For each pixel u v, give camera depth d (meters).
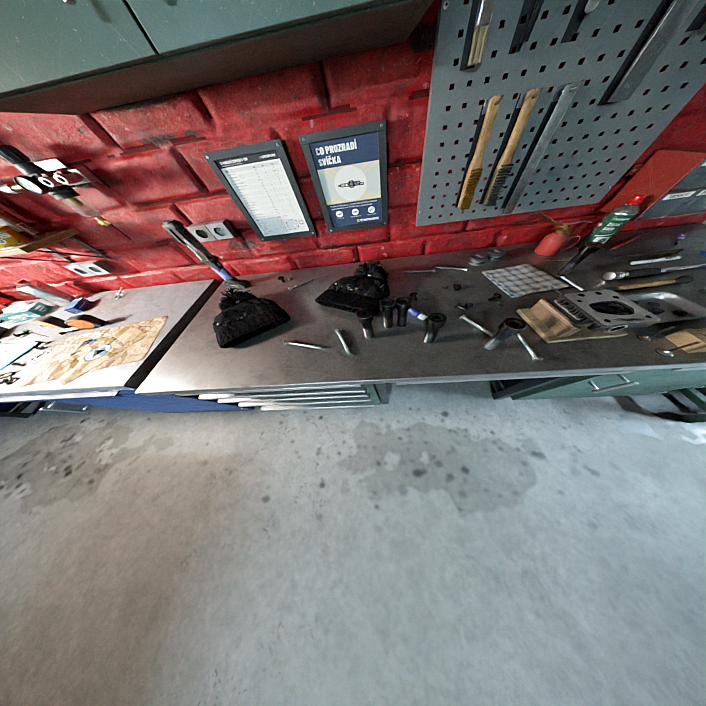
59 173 0.513
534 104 0.456
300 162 0.587
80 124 0.506
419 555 0.790
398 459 1.021
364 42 0.372
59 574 0.886
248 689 0.642
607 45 0.406
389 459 1.026
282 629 0.712
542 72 0.435
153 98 0.471
